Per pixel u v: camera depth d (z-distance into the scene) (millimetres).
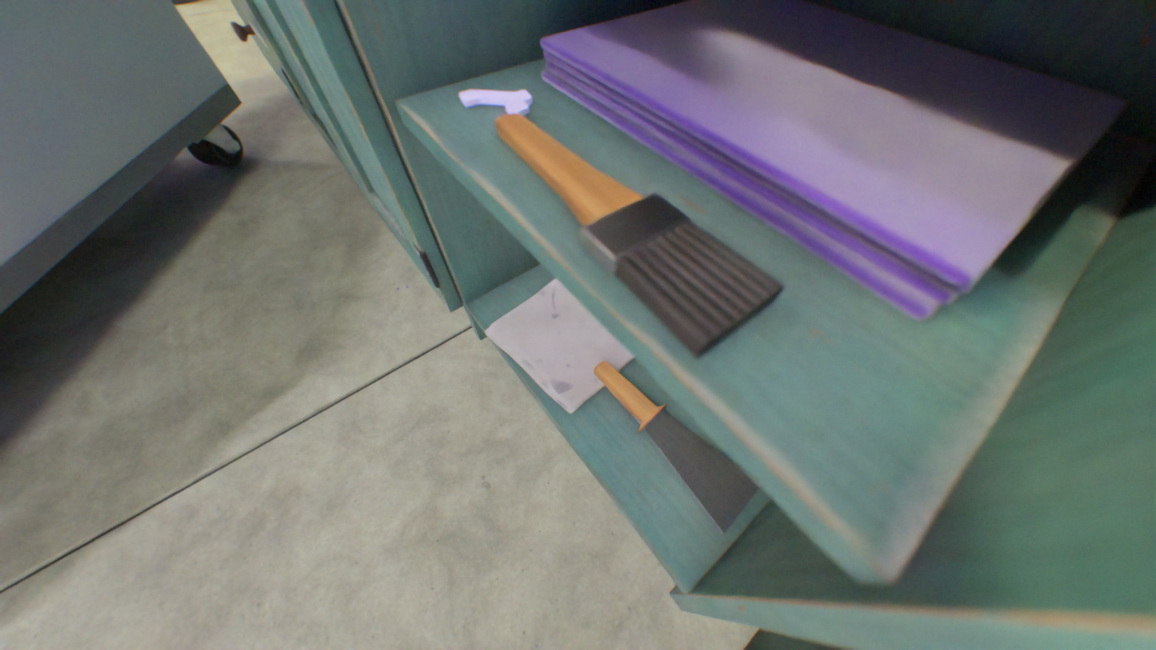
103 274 595
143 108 560
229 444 447
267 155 796
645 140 244
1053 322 172
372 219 686
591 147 246
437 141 246
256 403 478
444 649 345
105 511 403
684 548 321
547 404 394
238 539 391
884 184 179
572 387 398
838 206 170
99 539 388
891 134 206
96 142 506
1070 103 234
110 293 573
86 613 354
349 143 478
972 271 146
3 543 384
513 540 397
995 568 88
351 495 418
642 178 228
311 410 474
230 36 1163
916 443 137
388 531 399
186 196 711
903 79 249
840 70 255
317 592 367
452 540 396
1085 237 206
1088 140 208
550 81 292
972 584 89
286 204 705
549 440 459
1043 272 189
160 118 583
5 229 426
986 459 126
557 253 189
